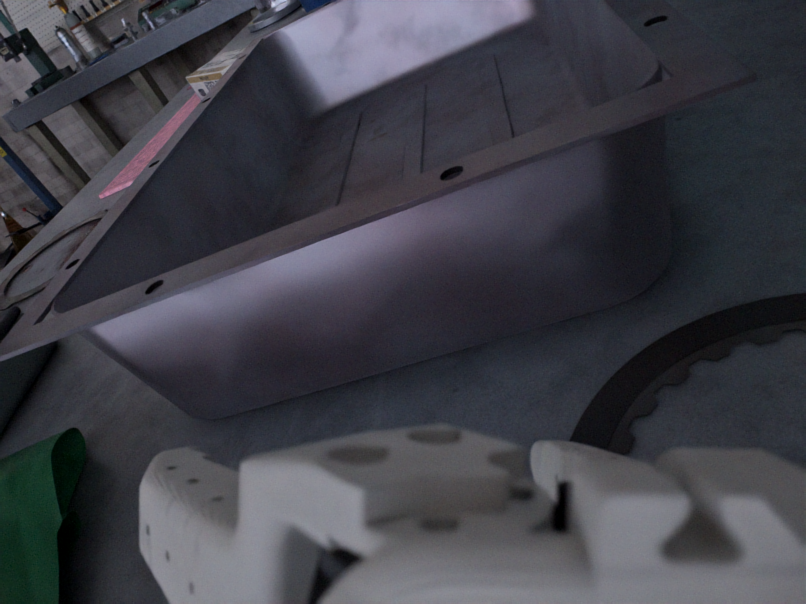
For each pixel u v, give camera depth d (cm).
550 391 20.5
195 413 26.6
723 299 20.2
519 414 20.3
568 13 34.0
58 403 35.5
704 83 15.0
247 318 22.3
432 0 50.3
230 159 40.7
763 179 23.8
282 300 21.6
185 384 25.1
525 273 20.6
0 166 432.9
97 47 347.5
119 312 20.3
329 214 18.7
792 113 26.1
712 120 28.4
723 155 26.0
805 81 27.5
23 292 55.5
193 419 28.3
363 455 5.5
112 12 351.6
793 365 17.3
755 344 18.4
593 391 19.7
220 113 41.8
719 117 28.3
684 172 26.3
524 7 49.8
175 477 9.0
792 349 17.7
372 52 53.1
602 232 19.3
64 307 24.4
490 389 21.7
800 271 19.7
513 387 21.3
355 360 23.9
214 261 19.9
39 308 24.1
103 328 22.7
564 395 20.1
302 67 54.2
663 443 17.3
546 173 17.8
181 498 8.1
